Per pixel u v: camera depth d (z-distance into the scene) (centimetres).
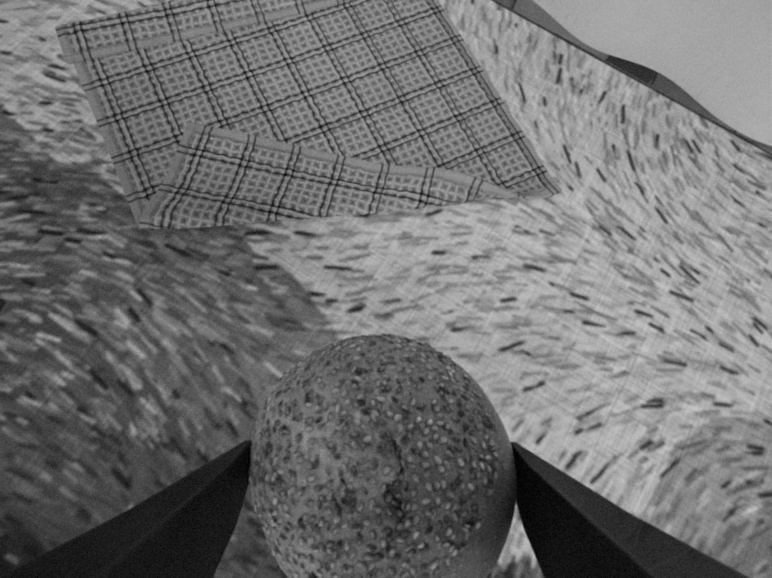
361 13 43.2
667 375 36.1
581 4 42.0
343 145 39.2
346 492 9.2
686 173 41.5
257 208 35.9
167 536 7.8
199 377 33.3
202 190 36.6
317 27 42.3
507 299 36.8
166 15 40.7
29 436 31.3
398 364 10.8
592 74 43.7
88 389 32.4
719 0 36.5
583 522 8.1
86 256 35.0
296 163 38.1
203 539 9.0
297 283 35.8
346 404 10.0
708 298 38.3
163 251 35.6
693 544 32.9
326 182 37.7
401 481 9.3
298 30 42.1
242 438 32.4
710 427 35.3
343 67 41.3
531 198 37.8
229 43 41.1
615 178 40.7
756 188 41.6
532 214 39.1
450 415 10.1
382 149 39.4
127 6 41.6
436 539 9.0
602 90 43.3
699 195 40.9
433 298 36.3
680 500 33.6
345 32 42.4
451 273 37.0
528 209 39.2
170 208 35.2
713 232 40.0
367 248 37.0
